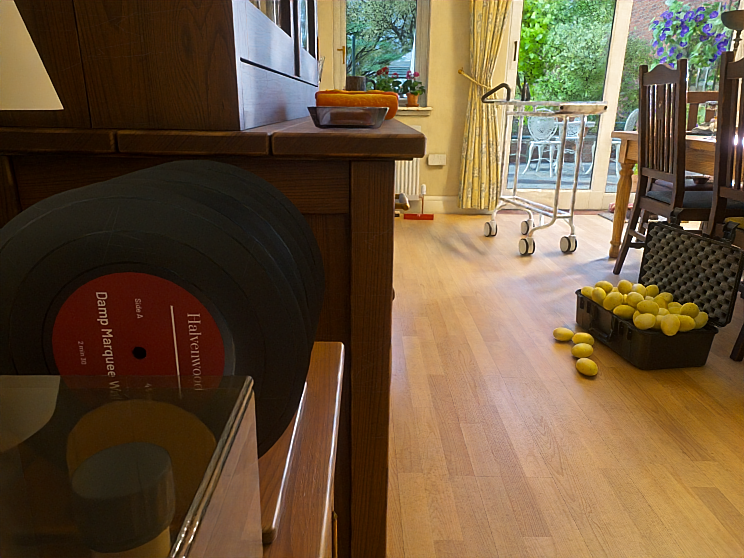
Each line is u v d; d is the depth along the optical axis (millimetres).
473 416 1712
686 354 2022
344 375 704
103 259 278
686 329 1959
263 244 297
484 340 2264
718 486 1419
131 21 560
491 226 3994
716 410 1769
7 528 317
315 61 1466
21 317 287
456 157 4761
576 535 1249
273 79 798
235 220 293
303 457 380
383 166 608
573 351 2101
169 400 301
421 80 4724
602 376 1976
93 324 288
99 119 587
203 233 274
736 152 2166
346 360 698
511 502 1347
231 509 314
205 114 586
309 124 798
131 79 576
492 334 2324
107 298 284
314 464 372
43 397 300
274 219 336
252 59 656
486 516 1300
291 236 340
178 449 297
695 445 1586
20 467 371
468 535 1243
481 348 2189
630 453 1543
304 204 627
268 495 325
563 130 3239
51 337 290
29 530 301
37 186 620
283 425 306
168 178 328
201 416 304
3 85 337
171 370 296
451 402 1790
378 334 668
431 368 2019
